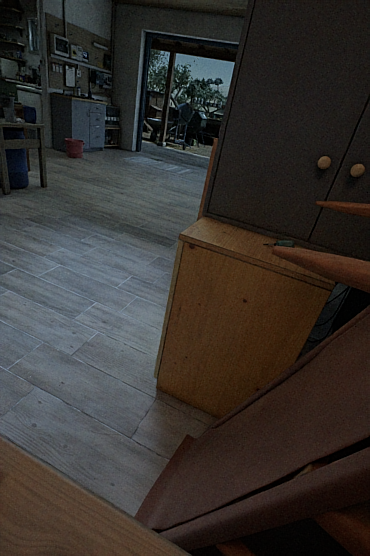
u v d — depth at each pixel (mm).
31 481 251
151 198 3694
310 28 775
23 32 6330
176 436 1106
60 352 1349
